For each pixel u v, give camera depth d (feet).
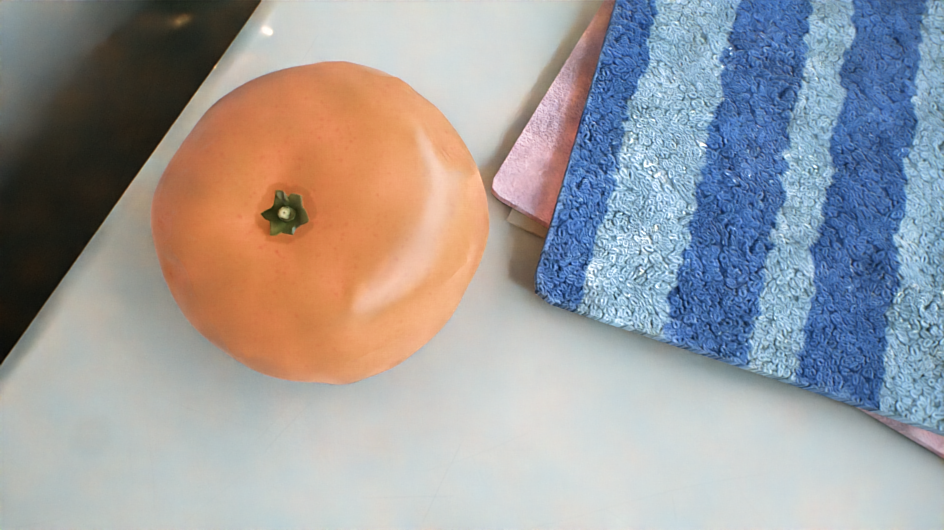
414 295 0.432
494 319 0.567
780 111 0.629
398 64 0.624
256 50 0.611
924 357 0.576
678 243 0.578
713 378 0.576
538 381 0.557
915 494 0.569
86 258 0.544
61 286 0.538
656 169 0.596
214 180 0.414
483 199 0.473
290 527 0.504
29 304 1.050
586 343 0.571
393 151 0.421
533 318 0.571
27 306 1.048
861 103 0.642
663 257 0.573
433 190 0.427
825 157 0.621
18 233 0.947
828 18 0.666
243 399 0.525
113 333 0.527
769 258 0.585
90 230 1.112
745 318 0.566
